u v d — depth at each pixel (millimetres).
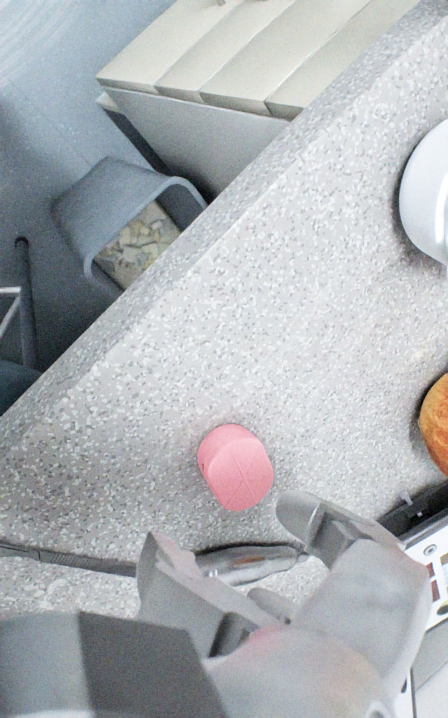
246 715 110
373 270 387
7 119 1033
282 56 525
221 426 379
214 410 376
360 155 340
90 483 355
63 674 100
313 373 404
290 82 481
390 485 514
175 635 128
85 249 884
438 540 503
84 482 353
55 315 1246
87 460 347
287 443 425
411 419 484
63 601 390
